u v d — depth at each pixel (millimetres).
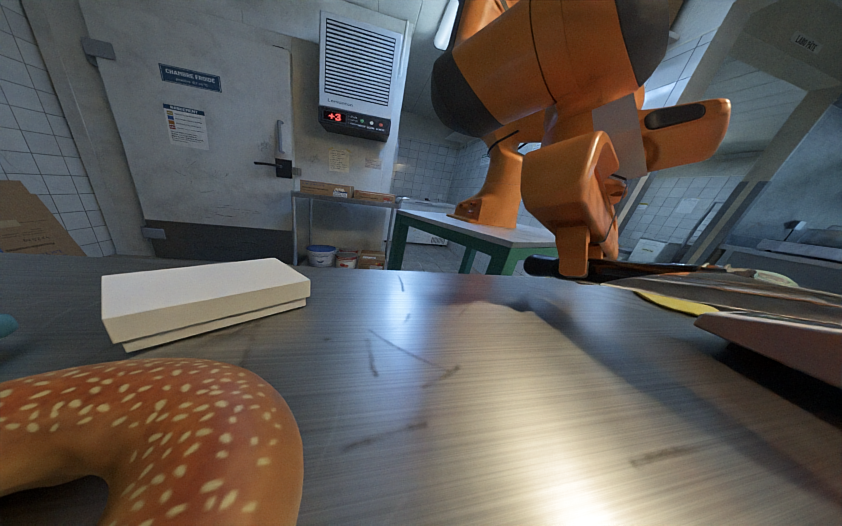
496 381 114
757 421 111
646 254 3579
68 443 50
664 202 3966
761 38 1061
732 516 72
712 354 167
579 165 138
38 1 1240
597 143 141
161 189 1657
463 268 1032
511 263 432
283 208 1877
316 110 1694
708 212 3142
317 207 1997
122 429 52
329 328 137
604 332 177
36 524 53
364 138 1819
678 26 1073
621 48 161
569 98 208
